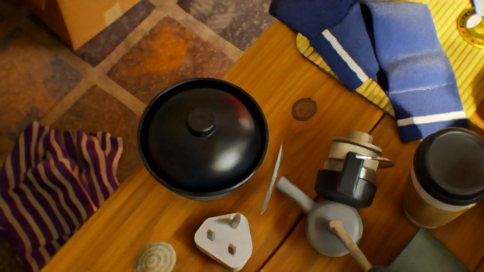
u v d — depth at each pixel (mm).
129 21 1797
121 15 1804
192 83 632
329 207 623
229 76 726
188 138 586
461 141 584
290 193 639
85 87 1718
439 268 586
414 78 701
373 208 671
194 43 1775
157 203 667
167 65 1747
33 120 1676
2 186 1600
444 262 590
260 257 648
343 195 616
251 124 607
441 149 580
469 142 584
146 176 678
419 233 600
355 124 707
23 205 1568
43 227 1563
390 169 688
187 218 662
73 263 642
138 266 636
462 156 579
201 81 631
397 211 670
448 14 759
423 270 585
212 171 585
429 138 581
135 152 1649
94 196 1570
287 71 730
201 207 667
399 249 655
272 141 697
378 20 725
